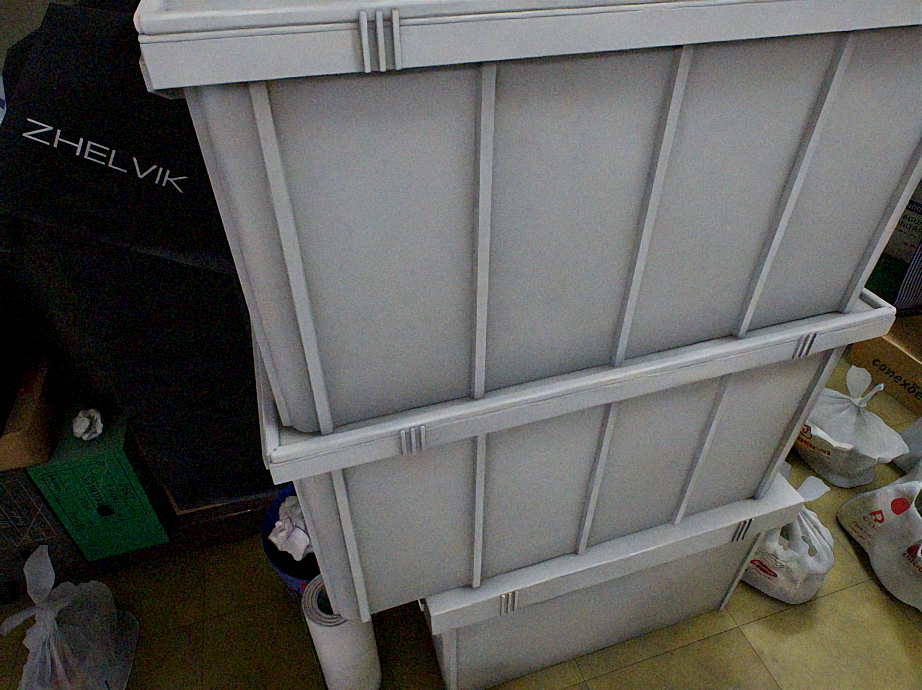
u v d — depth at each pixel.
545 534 0.766
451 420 0.553
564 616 0.916
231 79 0.334
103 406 1.010
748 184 0.529
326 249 0.436
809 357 0.712
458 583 0.771
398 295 0.480
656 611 1.017
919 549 1.010
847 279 0.659
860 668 1.025
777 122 0.498
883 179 0.581
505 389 0.589
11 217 0.761
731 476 0.830
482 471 0.632
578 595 0.886
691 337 0.633
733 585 1.043
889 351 1.527
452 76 0.390
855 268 0.652
